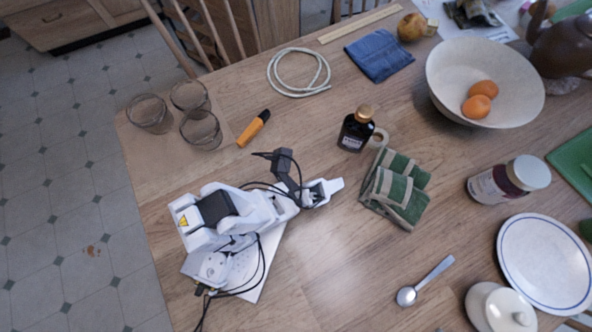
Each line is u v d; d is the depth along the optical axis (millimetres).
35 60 1613
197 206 226
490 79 567
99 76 1561
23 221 1207
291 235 469
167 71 1577
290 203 377
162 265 448
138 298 1080
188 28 713
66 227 1197
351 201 495
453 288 435
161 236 468
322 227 475
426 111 579
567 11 708
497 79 559
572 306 409
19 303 1070
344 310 421
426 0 731
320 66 623
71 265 1131
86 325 1040
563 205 493
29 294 1084
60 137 1390
